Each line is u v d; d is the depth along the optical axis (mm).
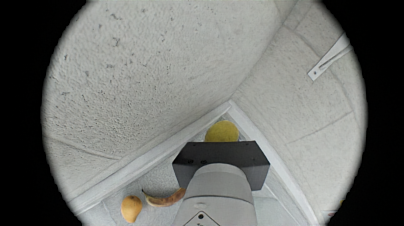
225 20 54
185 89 106
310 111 142
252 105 275
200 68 92
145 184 250
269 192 338
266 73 196
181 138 210
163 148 187
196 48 66
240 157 112
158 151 180
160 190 256
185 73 84
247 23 68
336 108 83
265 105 240
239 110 310
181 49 58
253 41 107
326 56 66
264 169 90
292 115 186
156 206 205
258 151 117
